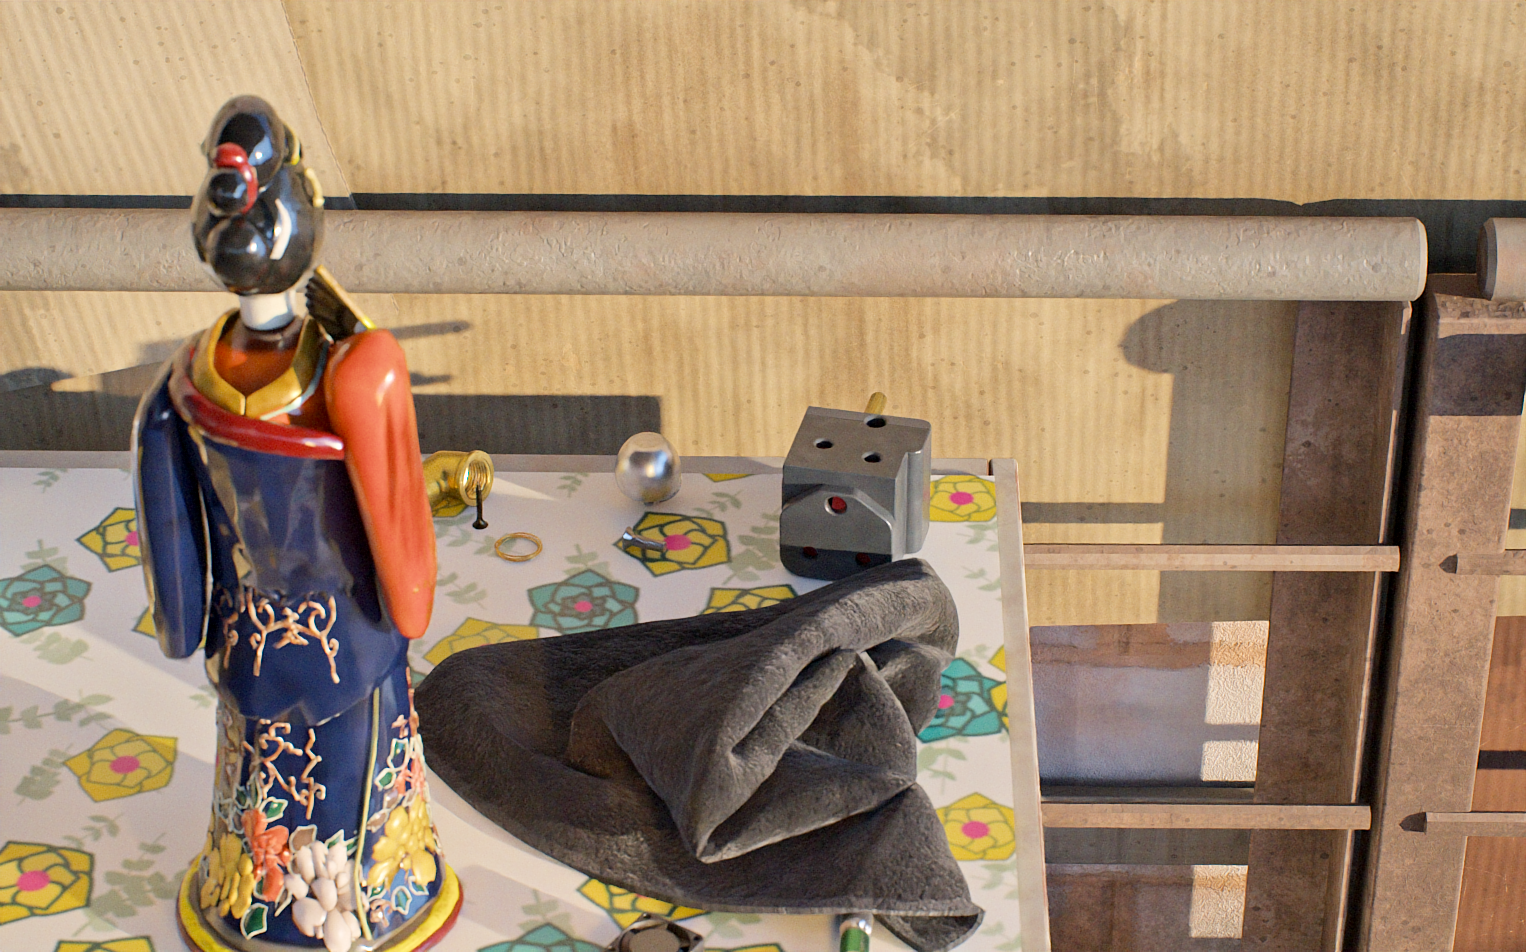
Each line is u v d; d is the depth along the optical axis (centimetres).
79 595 164.8
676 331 183.9
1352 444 184.8
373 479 129.6
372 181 179.5
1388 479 180.5
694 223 174.6
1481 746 199.5
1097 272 173.9
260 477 130.4
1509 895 205.2
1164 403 185.7
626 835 148.4
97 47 174.8
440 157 178.6
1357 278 173.7
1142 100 176.1
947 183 178.9
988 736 155.3
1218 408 185.8
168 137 177.4
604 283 174.9
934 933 143.5
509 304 183.2
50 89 176.1
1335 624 191.0
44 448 188.6
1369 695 188.0
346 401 127.8
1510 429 177.7
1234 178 178.4
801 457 163.9
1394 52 174.4
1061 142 177.5
